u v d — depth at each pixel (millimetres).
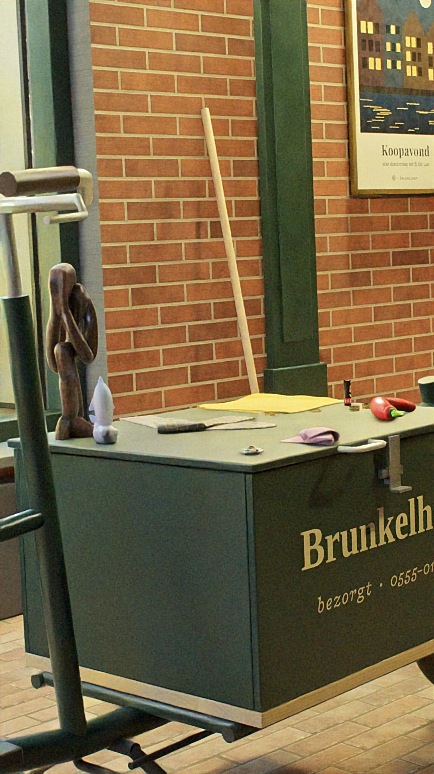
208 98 4245
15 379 2031
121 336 4050
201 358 4276
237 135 4338
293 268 4481
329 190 4648
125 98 4018
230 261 4191
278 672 2083
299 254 4497
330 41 4617
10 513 3770
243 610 2059
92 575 2277
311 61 4557
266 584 2054
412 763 2630
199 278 4254
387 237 4870
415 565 2345
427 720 2851
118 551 2229
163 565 2163
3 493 3751
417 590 2353
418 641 2361
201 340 4272
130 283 4064
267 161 4386
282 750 2728
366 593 2243
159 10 4092
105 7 3951
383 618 2281
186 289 4219
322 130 4610
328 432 2184
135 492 2188
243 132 4356
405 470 2311
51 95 3962
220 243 4309
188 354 4237
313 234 4551
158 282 4139
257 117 4392
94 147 3957
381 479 2261
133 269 4070
